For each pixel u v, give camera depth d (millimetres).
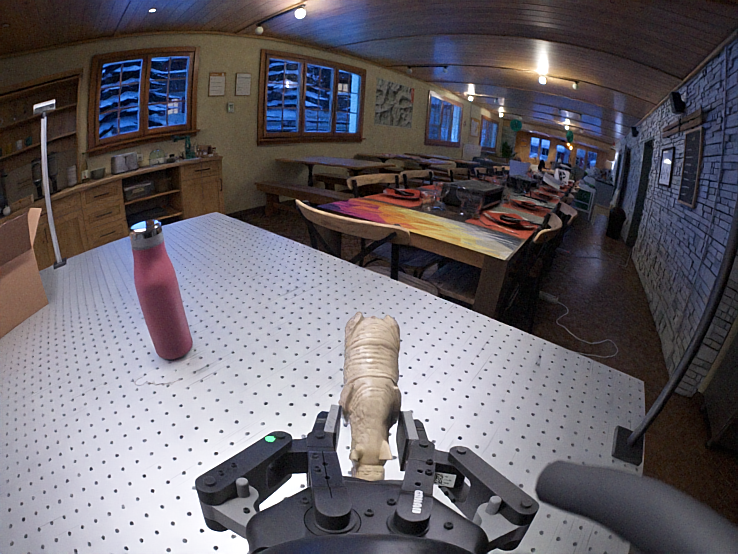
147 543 178
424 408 408
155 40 2085
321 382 443
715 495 520
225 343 501
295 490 286
